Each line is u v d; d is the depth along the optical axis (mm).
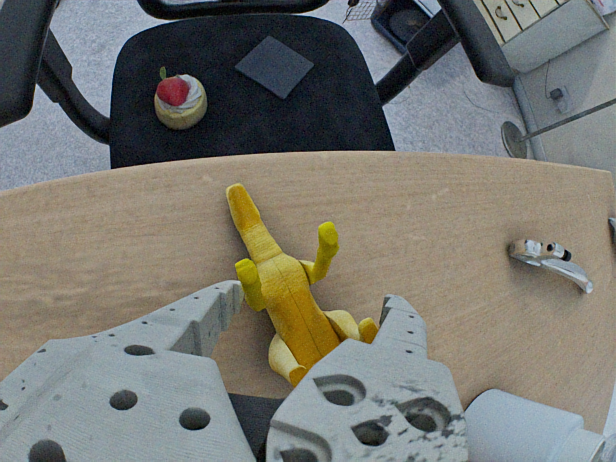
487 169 183
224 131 416
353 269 144
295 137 447
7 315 90
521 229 189
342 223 145
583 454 72
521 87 1355
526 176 200
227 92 423
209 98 414
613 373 270
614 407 442
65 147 720
